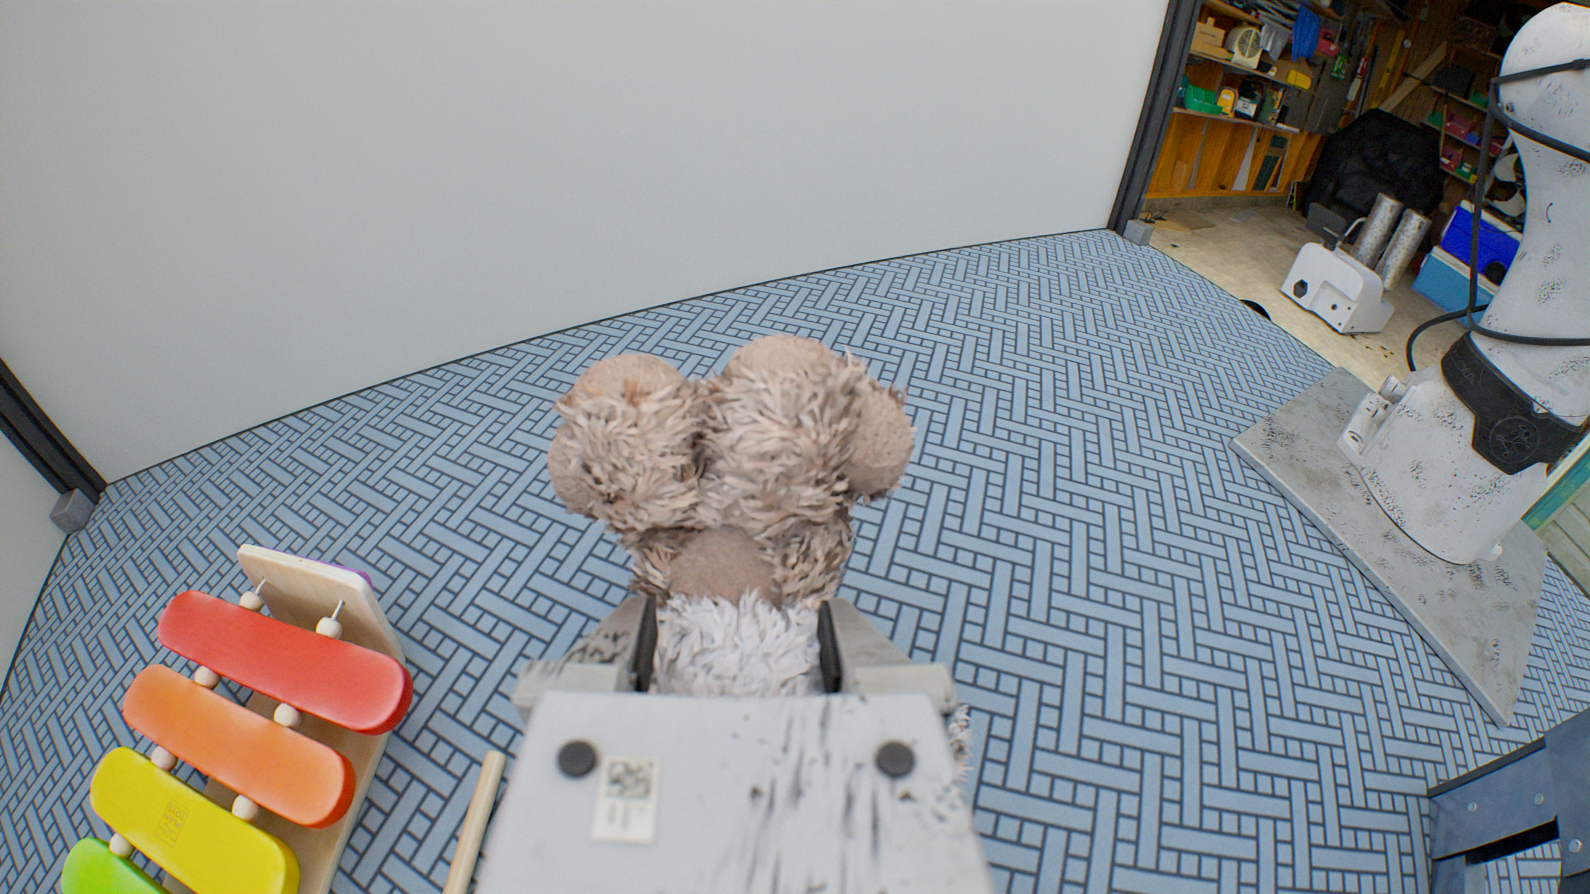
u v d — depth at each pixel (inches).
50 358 9.67
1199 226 118.47
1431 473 10.37
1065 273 22.37
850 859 2.37
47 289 8.69
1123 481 13.50
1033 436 14.76
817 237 20.56
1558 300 6.23
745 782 2.77
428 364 17.15
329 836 6.85
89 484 12.09
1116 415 15.45
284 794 5.79
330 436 14.77
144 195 9.30
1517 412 7.72
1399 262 74.25
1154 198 120.68
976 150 20.54
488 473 13.72
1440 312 100.88
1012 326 18.93
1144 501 12.98
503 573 11.53
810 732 3.11
